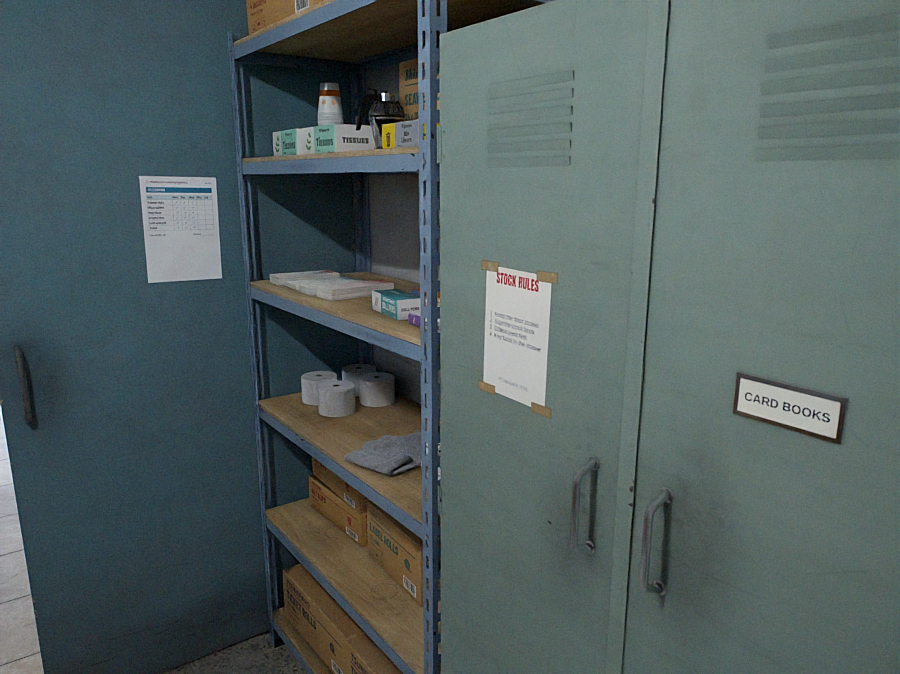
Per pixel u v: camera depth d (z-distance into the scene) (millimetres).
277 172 1753
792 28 670
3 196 1703
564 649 1082
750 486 776
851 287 659
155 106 1866
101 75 1777
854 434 676
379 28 1647
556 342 1001
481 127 1071
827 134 657
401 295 1545
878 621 682
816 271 684
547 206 977
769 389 738
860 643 700
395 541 1806
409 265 2083
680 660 894
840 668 720
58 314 1824
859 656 702
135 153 1859
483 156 1077
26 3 1657
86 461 1936
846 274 661
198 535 2176
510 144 1017
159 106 1872
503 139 1034
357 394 2190
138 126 1851
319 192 2195
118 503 2011
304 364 2281
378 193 2173
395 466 1599
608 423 939
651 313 855
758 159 715
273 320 2186
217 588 2251
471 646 1305
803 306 699
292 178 2133
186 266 1995
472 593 1277
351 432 1880
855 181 643
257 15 1793
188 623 2214
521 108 993
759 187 719
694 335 809
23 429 1828
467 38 1069
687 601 871
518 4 1421
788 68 678
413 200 2015
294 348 2248
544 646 1123
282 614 2313
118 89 1806
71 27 1719
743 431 774
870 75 619
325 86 1975
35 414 1838
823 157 662
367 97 1592
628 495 923
